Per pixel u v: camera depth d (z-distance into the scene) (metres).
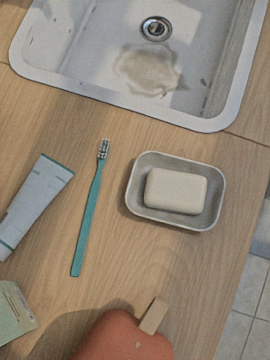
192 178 0.554
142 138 0.596
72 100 0.612
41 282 0.553
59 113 0.608
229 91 0.608
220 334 0.533
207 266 0.554
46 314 0.543
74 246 0.563
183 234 0.565
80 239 0.561
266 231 1.414
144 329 0.433
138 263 0.557
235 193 0.576
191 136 0.596
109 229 0.568
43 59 0.711
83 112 0.607
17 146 0.597
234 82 0.610
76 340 0.535
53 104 0.611
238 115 0.602
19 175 0.587
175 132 0.598
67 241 0.565
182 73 0.783
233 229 0.565
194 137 0.595
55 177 0.578
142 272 0.554
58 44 0.746
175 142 0.594
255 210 0.570
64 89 0.613
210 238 0.563
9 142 0.599
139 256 0.559
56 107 0.610
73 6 0.751
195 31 0.804
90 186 0.582
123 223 0.569
